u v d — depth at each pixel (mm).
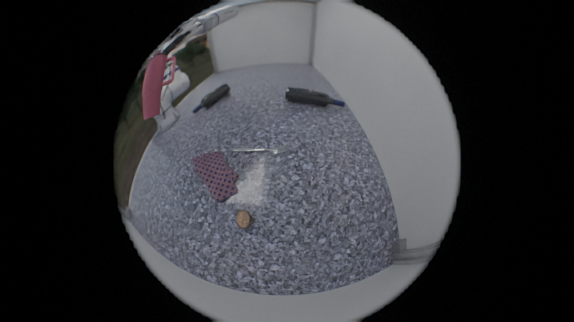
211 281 168
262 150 400
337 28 401
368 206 292
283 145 412
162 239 199
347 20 263
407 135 231
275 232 264
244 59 1098
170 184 317
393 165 302
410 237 172
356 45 333
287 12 569
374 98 356
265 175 349
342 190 323
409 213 207
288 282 191
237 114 523
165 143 439
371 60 291
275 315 83
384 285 94
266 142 420
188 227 247
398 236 223
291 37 888
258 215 286
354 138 440
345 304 90
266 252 235
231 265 208
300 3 425
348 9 168
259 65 1135
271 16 615
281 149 403
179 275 117
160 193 291
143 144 1701
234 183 333
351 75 476
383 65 241
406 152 242
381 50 208
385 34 129
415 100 168
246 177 345
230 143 419
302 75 858
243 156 387
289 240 253
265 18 634
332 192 320
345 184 333
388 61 208
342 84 595
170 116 495
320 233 261
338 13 275
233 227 265
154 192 289
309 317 72
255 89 683
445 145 91
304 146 411
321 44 748
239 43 892
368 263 199
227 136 440
